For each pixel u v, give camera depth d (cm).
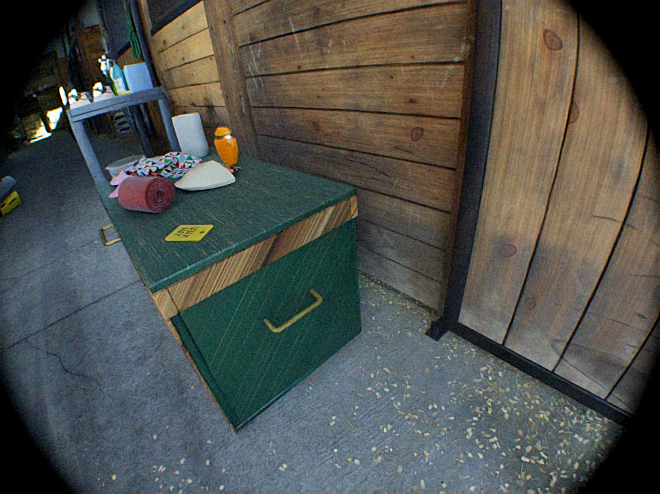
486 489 62.1
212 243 58.7
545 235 62.8
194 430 82.3
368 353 99.0
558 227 60.0
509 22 49.6
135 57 208.7
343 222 75.6
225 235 60.8
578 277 60.7
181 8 151.7
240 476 71.1
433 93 76.2
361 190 112.9
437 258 100.0
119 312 129.6
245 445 77.8
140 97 136.4
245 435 80.2
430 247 100.3
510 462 66.0
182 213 73.0
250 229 61.8
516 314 76.7
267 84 126.9
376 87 88.2
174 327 54.6
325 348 91.9
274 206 70.2
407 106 83.6
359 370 94.1
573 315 64.7
